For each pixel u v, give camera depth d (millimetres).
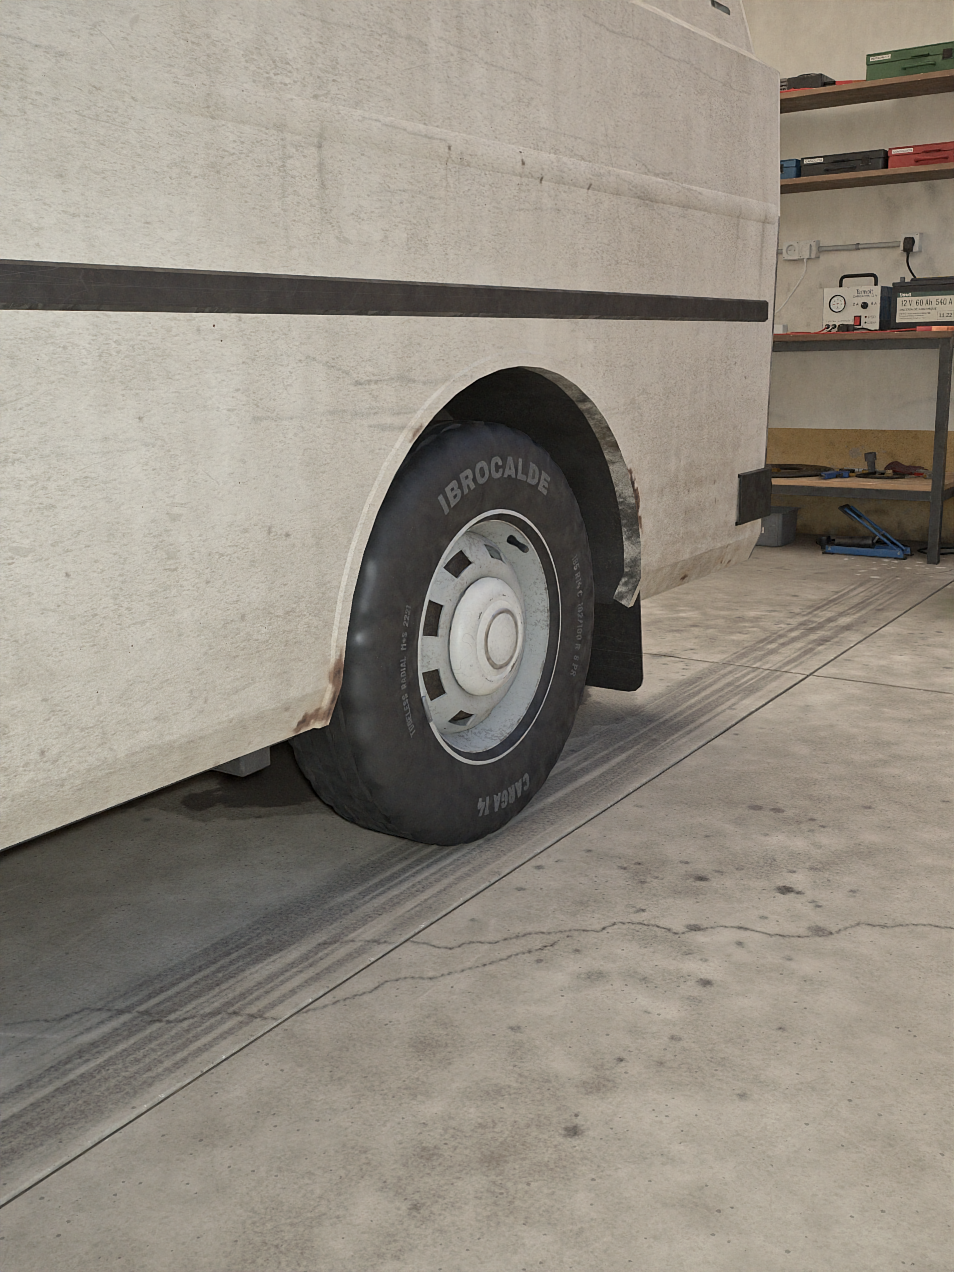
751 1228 1063
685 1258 1029
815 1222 1068
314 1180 1137
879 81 4153
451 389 1600
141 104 1140
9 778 1122
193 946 1593
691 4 2157
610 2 1834
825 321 4495
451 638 1786
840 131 4552
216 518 1291
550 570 1975
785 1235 1053
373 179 1423
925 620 3355
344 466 1450
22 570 1103
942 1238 1046
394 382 1506
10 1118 1240
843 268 4646
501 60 1612
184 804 2099
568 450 2074
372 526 1503
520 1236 1059
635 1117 1219
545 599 1995
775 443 4934
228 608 1324
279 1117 1232
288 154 1305
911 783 2122
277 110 1278
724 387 2336
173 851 1900
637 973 1499
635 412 2047
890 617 3400
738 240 2296
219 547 1300
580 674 2068
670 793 2100
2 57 1014
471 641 1792
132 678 1226
